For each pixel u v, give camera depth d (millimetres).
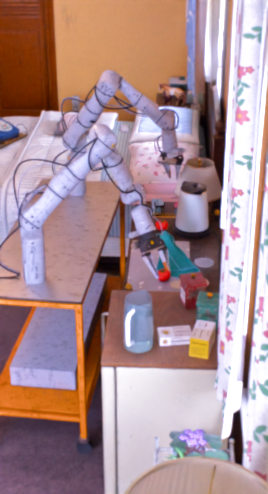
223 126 4084
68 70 6357
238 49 2041
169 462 1230
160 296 2993
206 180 3712
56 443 3482
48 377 3451
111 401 2694
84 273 3253
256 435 1458
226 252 2313
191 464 1254
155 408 2698
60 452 3432
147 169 4445
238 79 2020
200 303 2746
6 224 4389
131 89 3560
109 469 2837
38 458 3399
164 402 2685
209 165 3825
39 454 3421
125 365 2618
